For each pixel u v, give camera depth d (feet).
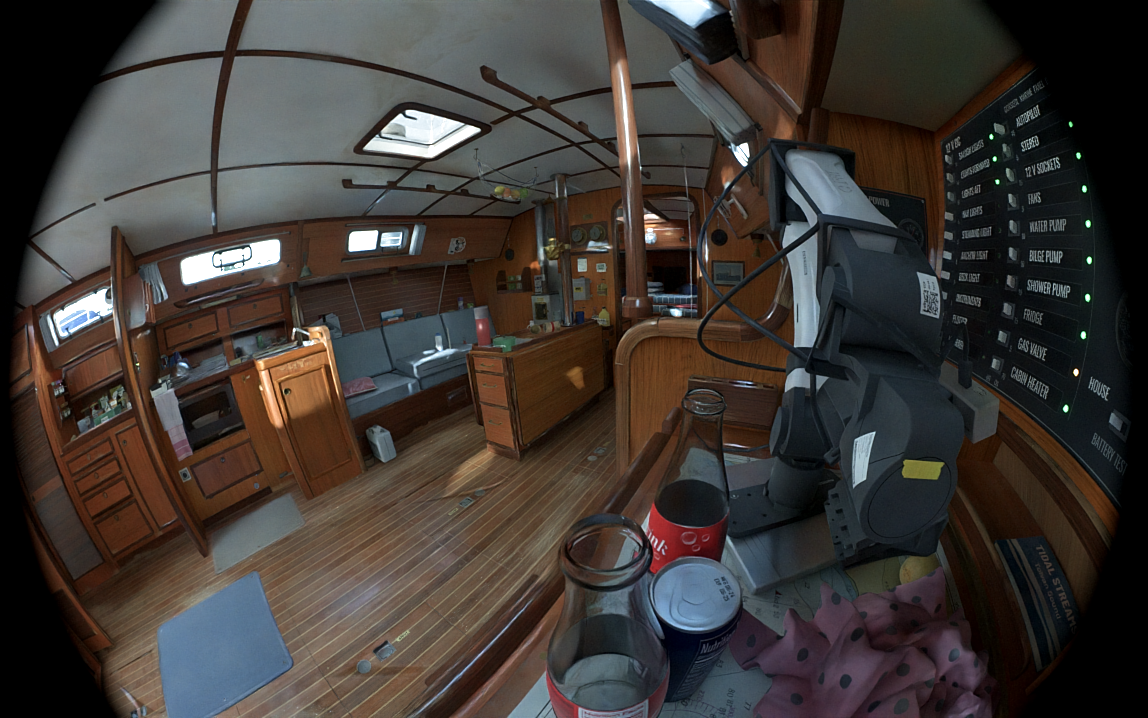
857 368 0.430
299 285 7.199
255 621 2.195
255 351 6.020
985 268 0.475
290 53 1.070
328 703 1.616
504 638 0.666
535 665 0.644
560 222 7.676
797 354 0.604
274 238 4.994
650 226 13.436
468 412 9.472
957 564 0.476
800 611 0.658
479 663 0.586
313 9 0.704
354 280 9.101
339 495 5.420
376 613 3.030
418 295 11.113
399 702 1.936
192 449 3.781
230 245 4.032
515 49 2.146
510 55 2.255
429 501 5.451
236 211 3.427
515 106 3.589
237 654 1.558
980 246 0.483
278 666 1.752
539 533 4.689
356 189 5.272
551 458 6.820
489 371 6.294
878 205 0.996
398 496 5.549
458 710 0.493
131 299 1.650
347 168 4.265
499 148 5.172
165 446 2.788
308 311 7.867
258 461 4.865
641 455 1.498
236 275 4.554
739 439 1.698
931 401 0.271
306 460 5.056
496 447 6.991
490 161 5.808
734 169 4.318
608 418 8.543
